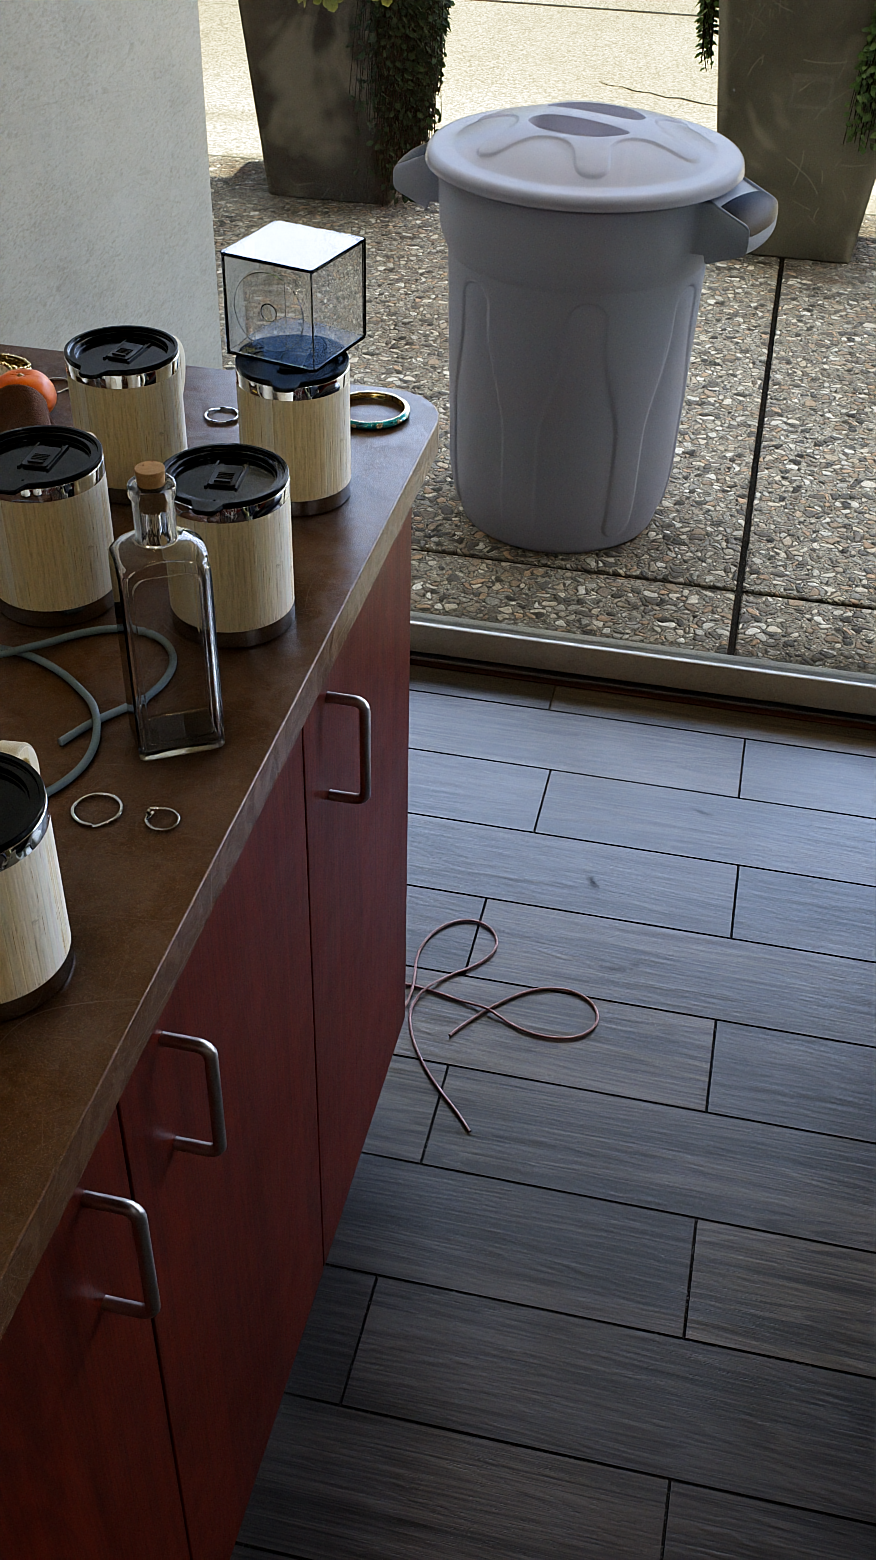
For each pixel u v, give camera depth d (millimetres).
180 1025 940
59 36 1651
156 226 1990
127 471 1174
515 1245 1681
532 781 2321
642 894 2129
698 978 2004
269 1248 1279
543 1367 1568
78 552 1027
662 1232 1698
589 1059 1892
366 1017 1557
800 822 2258
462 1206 1720
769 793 2310
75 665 1020
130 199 1897
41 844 736
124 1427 953
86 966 803
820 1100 1849
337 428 1155
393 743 1476
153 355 1163
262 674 1016
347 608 1096
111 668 1018
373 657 1327
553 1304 1625
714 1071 1881
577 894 2126
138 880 856
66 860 868
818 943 2060
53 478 996
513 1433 1512
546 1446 1503
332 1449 1496
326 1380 1552
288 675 1016
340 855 1318
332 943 1340
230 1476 1265
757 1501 1464
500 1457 1493
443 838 2214
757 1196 1738
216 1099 925
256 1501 1454
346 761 1285
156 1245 961
